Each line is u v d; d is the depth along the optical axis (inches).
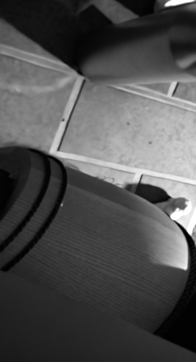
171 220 6.42
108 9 19.84
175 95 22.27
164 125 22.40
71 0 19.08
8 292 2.70
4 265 4.75
